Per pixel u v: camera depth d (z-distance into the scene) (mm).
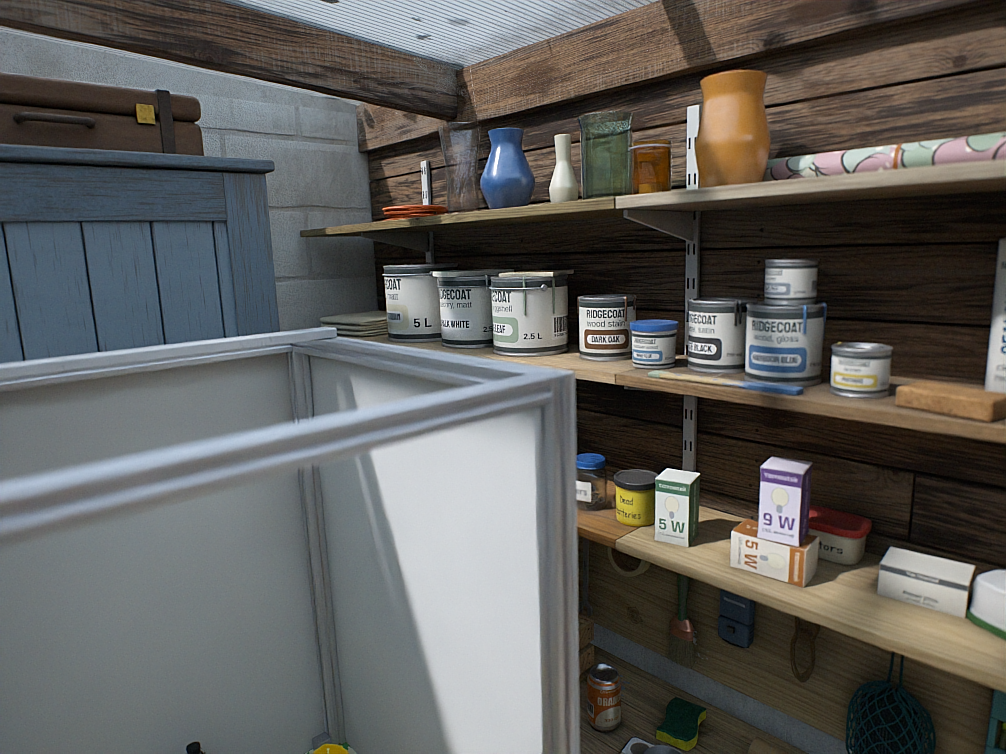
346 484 1136
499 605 859
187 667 1111
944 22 896
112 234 1105
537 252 1531
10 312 1018
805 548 960
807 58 1036
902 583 913
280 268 1833
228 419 1114
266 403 1157
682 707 1288
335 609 1252
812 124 1046
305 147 1844
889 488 1045
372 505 1077
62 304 1065
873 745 1048
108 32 1087
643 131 1275
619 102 1305
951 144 863
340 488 1155
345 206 1951
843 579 986
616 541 1153
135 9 1110
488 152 1598
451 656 966
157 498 434
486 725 925
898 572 915
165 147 1237
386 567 1073
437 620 980
